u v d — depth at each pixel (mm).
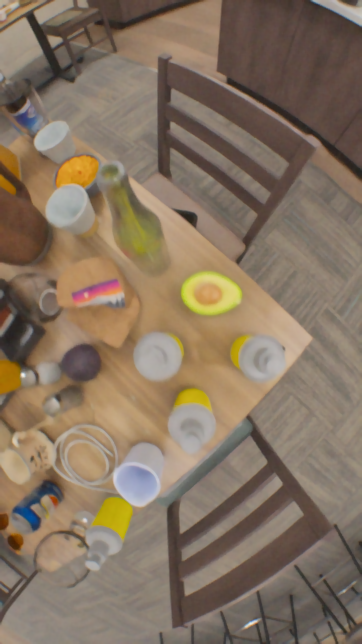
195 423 279
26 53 1314
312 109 1062
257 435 649
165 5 1383
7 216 297
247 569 312
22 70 1421
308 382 1139
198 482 693
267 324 421
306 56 790
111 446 398
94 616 928
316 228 1221
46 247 419
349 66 692
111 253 434
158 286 427
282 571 270
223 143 488
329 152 1280
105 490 383
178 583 362
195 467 651
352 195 1248
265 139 406
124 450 397
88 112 1317
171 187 744
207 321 421
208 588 314
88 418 403
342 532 1030
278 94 1125
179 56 1386
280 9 620
